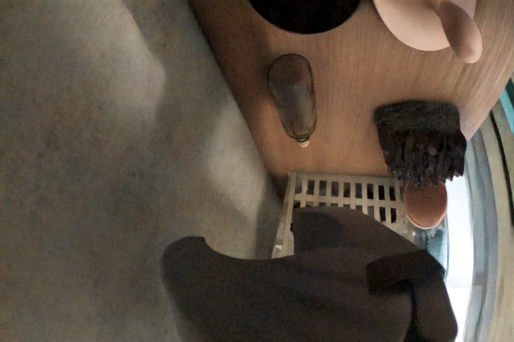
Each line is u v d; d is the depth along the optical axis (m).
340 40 0.128
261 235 0.385
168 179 0.135
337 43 0.131
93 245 0.077
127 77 0.091
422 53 0.101
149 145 0.115
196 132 0.164
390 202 0.273
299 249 0.124
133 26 0.086
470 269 0.421
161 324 0.124
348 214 0.084
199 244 0.086
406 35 0.081
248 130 0.283
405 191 0.253
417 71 0.117
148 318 0.112
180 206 0.150
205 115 0.175
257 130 0.271
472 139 0.553
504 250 0.272
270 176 0.405
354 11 0.082
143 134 0.109
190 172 0.160
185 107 0.146
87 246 0.073
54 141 0.054
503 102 0.104
